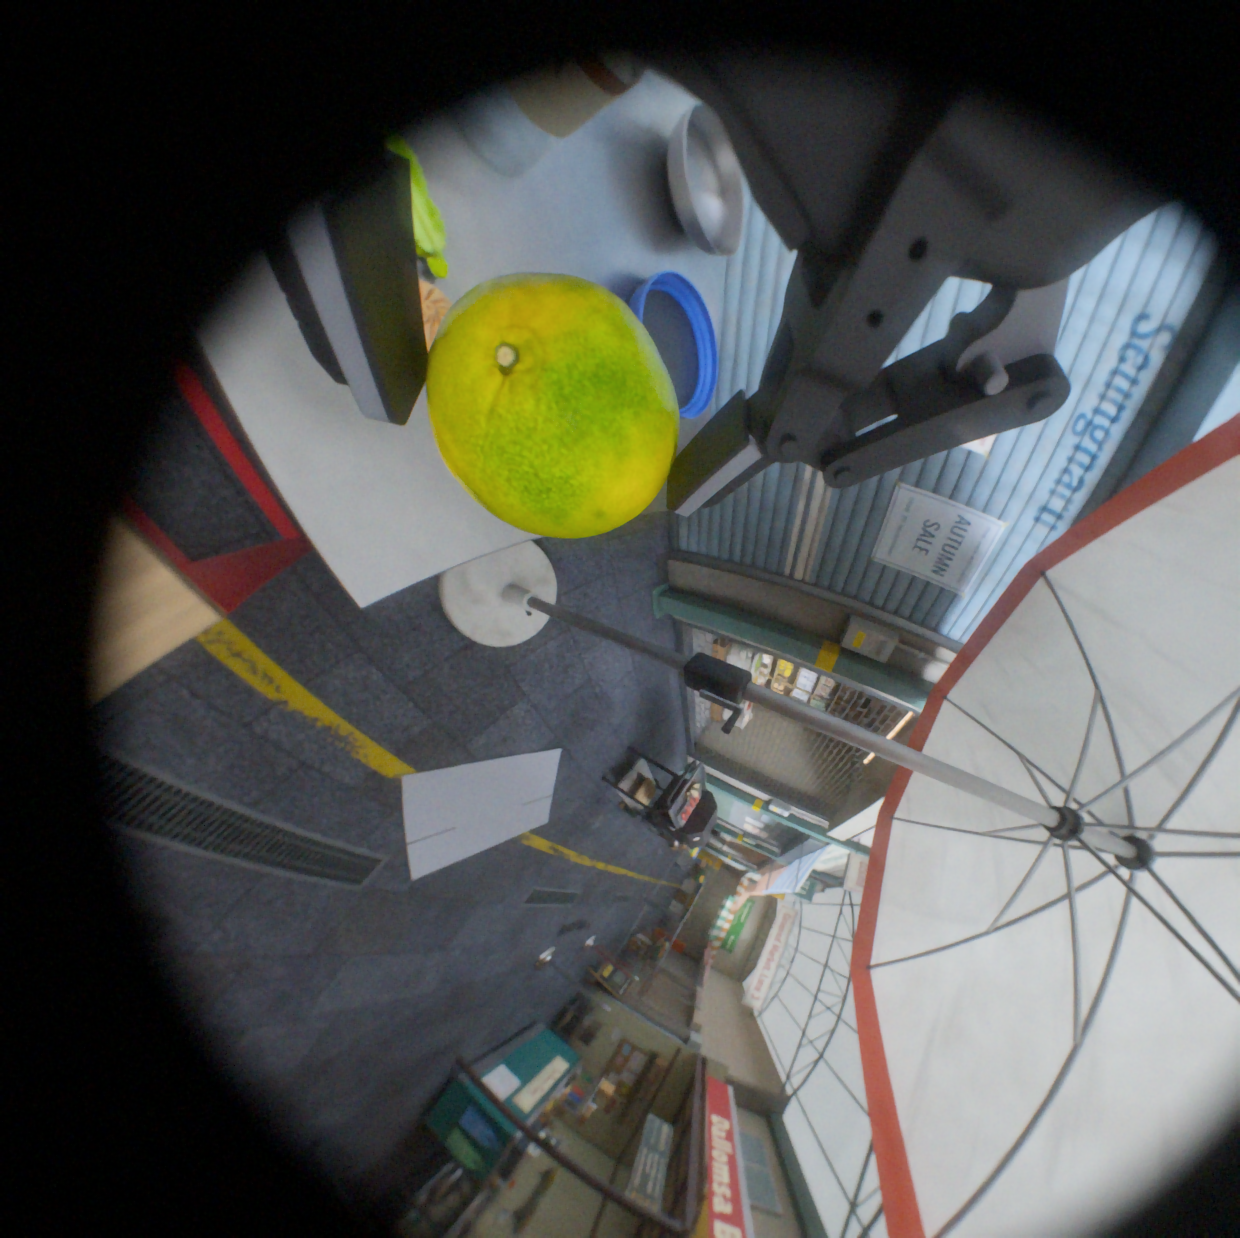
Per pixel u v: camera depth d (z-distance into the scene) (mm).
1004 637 898
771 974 4338
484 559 655
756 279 514
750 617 1696
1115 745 402
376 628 444
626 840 2905
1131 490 271
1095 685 485
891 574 1230
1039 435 528
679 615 1847
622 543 1309
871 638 1369
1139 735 342
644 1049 2432
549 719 1309
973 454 705
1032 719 717
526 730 1173
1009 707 837
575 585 1153
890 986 637
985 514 829
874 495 1028
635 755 2435
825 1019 3360
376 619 437
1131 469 378
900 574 1210
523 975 1488
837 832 3045
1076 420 413
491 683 912
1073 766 526
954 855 826
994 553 907
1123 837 320
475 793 940
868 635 1367
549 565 917
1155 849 242
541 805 1407
